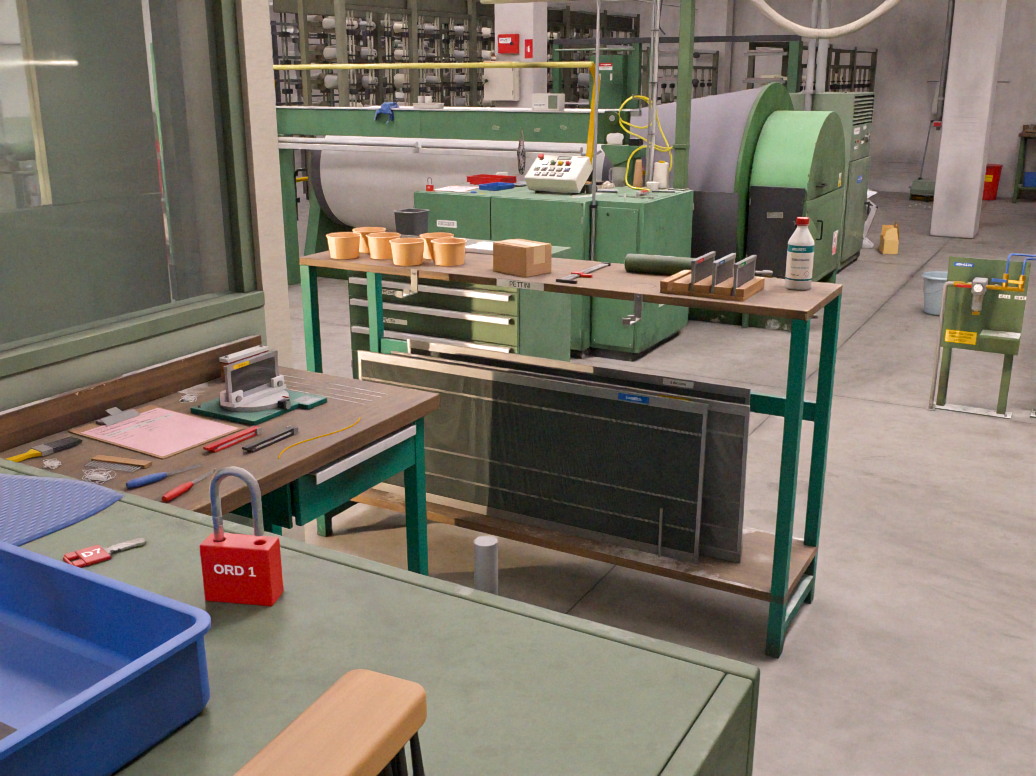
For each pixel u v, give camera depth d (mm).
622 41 11222
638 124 6931
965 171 10212
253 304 2784
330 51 9975
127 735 470
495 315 4367
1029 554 3568
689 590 3334
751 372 5754
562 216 5806
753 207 6476
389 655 567
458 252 3270
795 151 6372
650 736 496
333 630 592
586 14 13911
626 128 6499
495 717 512
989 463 4402
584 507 3229
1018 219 11730
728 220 6376
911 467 4362
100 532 720
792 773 2457
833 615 3175
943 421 4935
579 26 13634
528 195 6038
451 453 3436
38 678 538
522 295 4323
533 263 3092
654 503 3100
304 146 7688
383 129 7412
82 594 554
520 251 3077
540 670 552
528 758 481
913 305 7396
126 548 693
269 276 2831
